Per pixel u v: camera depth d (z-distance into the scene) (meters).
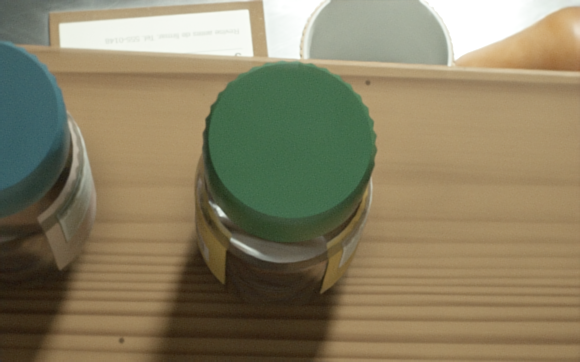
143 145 0.445
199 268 0.433
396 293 0.434
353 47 1.015
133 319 0.427
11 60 0.365
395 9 0.967
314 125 0.364
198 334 0.427
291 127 0.363
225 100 0.364
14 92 0.362
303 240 0.370
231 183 0.357
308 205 0.357
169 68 0.454
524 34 1.013
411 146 0.450
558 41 0.996
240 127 0.362
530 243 0.442
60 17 1.044
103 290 0.430
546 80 0.460
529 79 0.460
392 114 0.453
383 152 0.449
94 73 0.452
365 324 0.431
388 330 0.430
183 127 0.448
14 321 0.425
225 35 1.046
